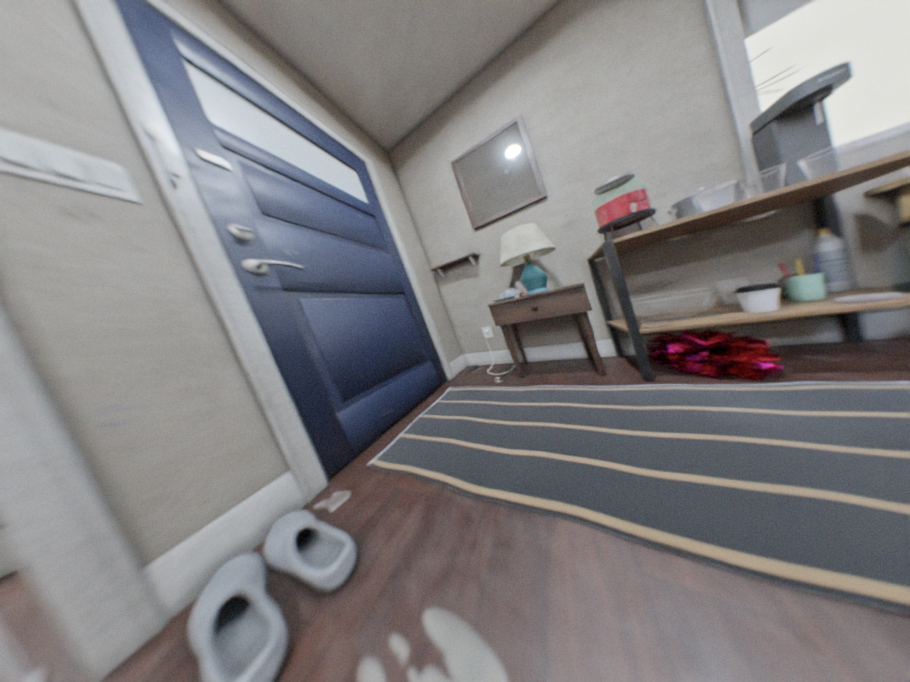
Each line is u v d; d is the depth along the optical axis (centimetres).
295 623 33.2
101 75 49.2
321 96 114.4
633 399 74.1
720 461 44.5
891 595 24.0
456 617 30.1
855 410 50.0
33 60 42.1
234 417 51.9
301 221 83.1
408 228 156.6
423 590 33.9
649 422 60.9
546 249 118.4
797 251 84.6
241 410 53.3
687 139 90.9
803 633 23.1
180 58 63.6
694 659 23.0
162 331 46.2
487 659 25.8
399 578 36.2
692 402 65.6
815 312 61.6
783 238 85.4
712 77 84.1
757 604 25.7
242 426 52.7
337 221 99.2
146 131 52.0
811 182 56.7
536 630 27.3
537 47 106.7
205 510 44.4
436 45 105.8
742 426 52.3
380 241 123.3
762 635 23.5
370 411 85.2
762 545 30.3
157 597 36.9
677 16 84.5
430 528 43.8
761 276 90.5
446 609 31.1
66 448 33.7
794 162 71.6
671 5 84.5
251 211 69.1
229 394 52.3
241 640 31.8
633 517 37.4
